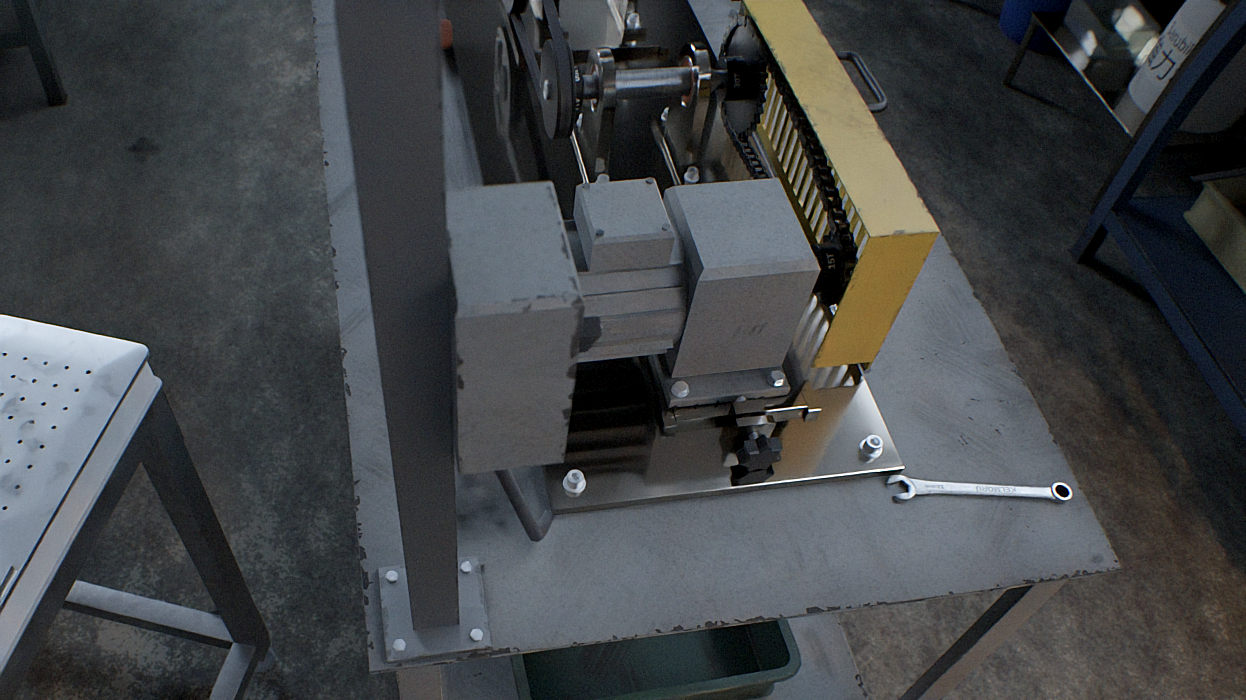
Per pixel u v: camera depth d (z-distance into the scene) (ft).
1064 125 8.503
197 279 7.102
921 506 3.026
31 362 3.303
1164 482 6.403
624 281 2.792
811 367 3.176
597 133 3.549
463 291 1.578
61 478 3.057
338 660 5.553
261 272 7.158
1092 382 6.850
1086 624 5.814
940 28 9.250
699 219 2.827
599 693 4.543
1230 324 6.432
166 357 6.704
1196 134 7.305
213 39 8.714
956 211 7.765
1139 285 7.421
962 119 8.444
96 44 8.669
